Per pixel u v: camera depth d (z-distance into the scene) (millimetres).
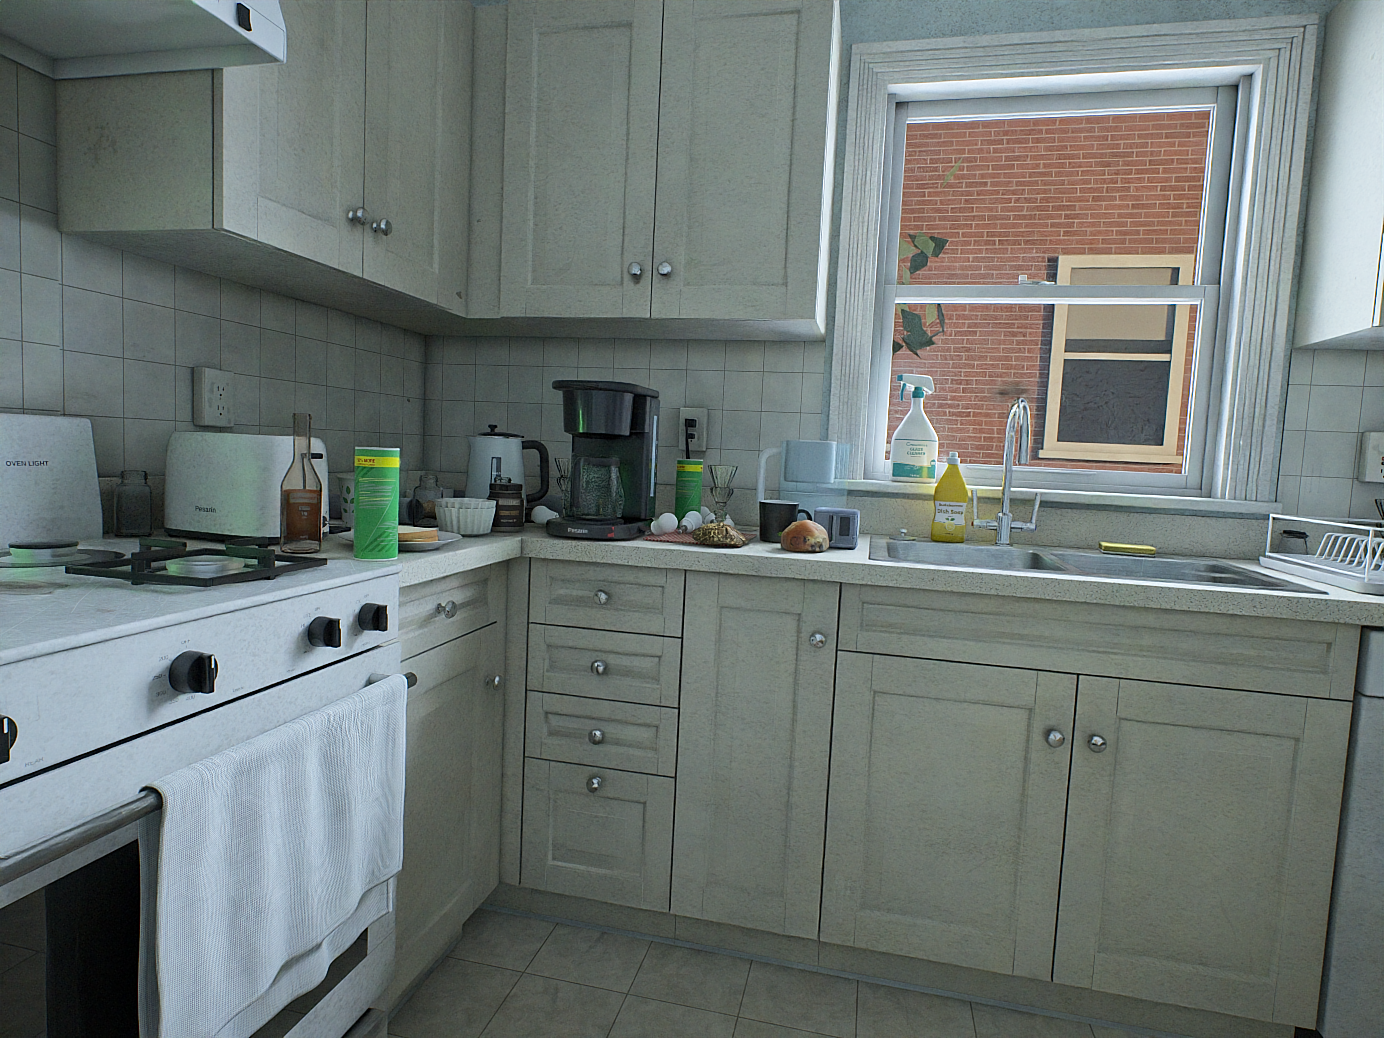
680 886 1680
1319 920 1411
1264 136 1841
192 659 810
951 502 1931
